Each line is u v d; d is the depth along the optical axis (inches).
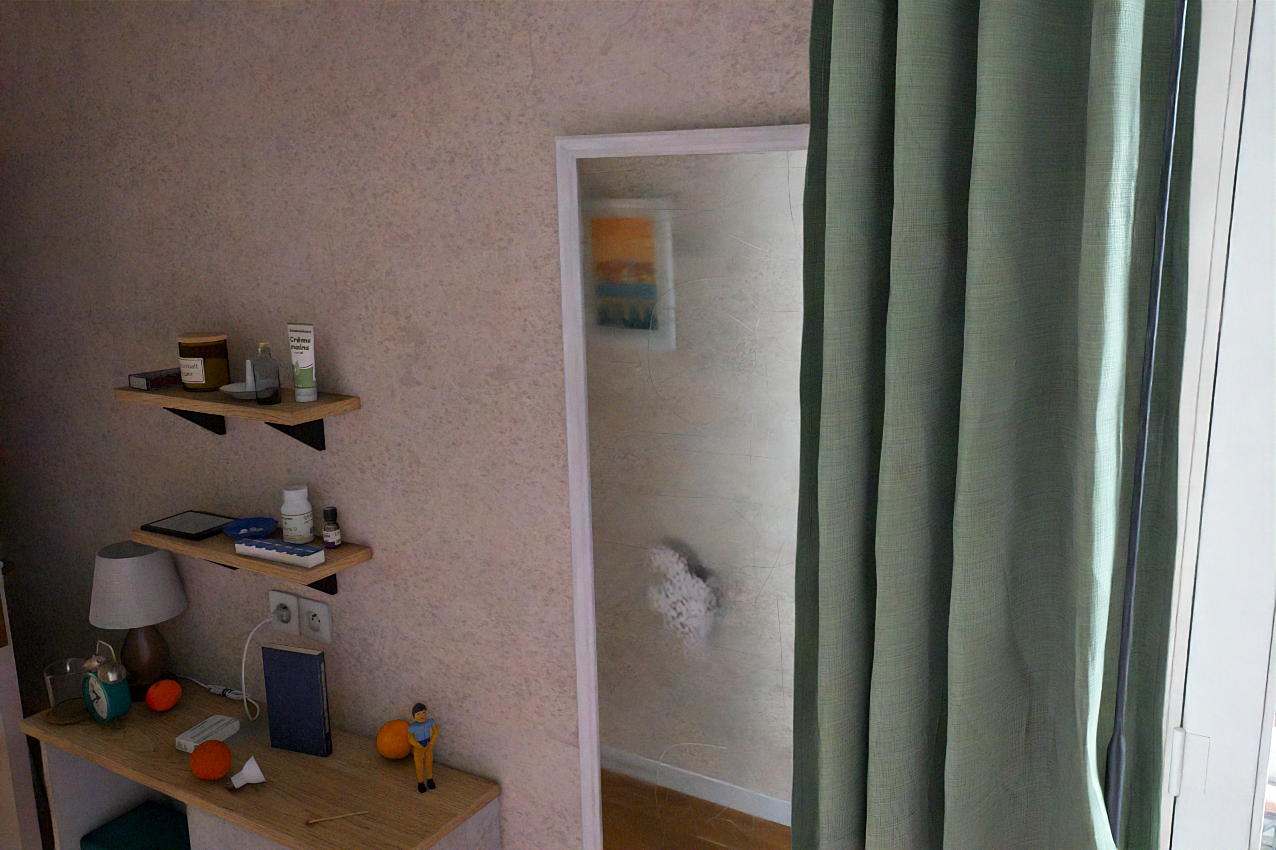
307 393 70.99
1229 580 46.14
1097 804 39.23
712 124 55.17
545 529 66.31
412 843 65.57
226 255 77.04
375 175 68.05
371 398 72.12
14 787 85.73
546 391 64.19
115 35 78.72
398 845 65.41
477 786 71.62
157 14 75.88
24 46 84.73
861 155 39.54
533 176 61.68
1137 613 41.86
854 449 42.08
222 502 82.85
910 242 38.69
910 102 37.42
